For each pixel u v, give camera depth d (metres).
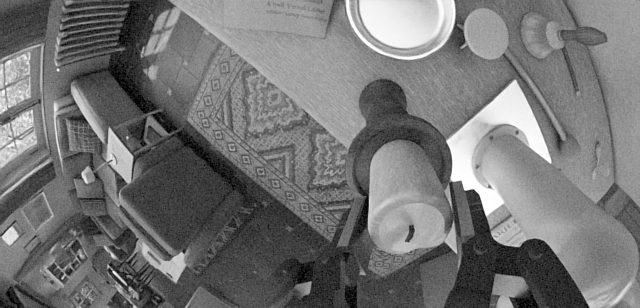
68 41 0.734
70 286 2.745
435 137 0.121
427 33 0.249
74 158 1.297
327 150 1.490
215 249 2.371
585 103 0.222
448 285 1.443
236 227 2.068
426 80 0.303
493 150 0.290
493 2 0.215
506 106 0.278
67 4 0.479
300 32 0.295
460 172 0.349
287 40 0.315
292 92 0.355
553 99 0.249
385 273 1.971
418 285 1.998
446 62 0.283
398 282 2.018
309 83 0.343
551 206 0.153
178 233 1.098
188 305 2.599
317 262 0.087
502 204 0.367
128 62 1.441
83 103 1.037
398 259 1.849
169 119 1.637
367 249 0.104
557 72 0.225
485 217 0.072
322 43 0.309
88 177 0.960
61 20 0.538
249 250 2.216
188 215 1.215
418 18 0.242
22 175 0.729
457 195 0.085
